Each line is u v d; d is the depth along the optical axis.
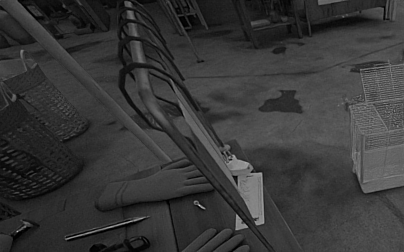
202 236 0.358
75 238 0.359
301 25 3.907
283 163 1.605
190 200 0.428
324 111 2.046
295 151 1.688
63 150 1.517
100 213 0.411
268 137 1.813
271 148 1.720
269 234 0.375
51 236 0.382
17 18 0.468
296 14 3.197
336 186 1.447
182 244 0.367
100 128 1.971
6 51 3.448
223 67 2.786
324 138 1.782
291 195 1.409
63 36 3.852
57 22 4.514
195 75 2.653
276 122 1.951
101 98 0.617
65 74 2.788
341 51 3.027
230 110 2.106
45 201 1.436
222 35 3.661
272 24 3.234
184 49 3.267
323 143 1.741
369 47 3.096
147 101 0.118
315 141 1.760
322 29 3.715
